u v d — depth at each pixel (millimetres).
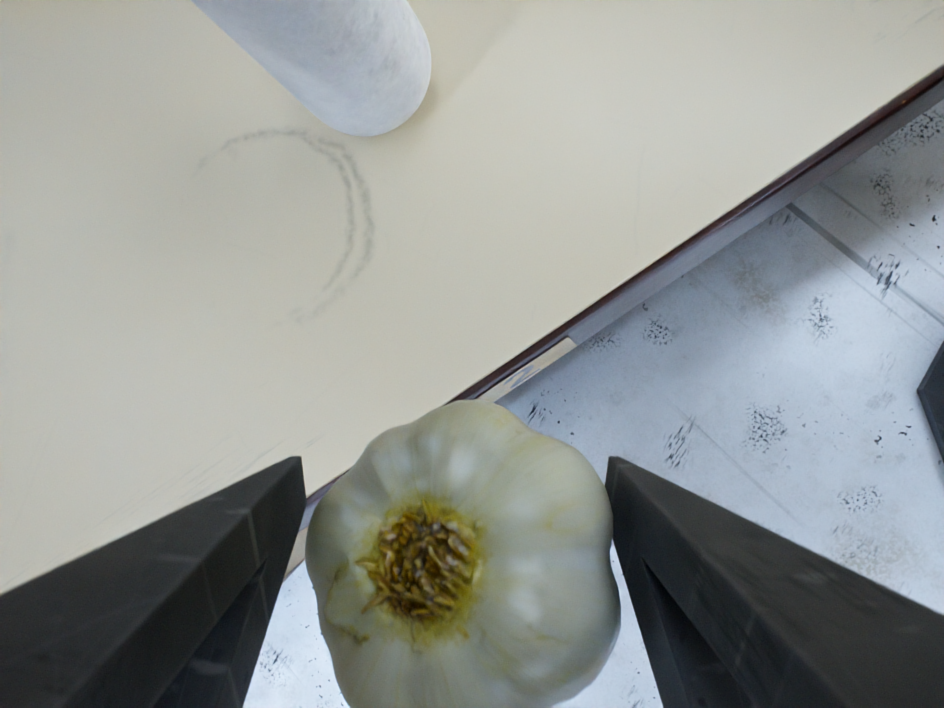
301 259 245
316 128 250
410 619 98
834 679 59
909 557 303
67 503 259
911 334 313
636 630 328
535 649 93
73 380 264
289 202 249
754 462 323
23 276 276
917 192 318
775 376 325
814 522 314
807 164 208
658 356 339
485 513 99
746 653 71
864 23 207
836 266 324
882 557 305
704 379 333
